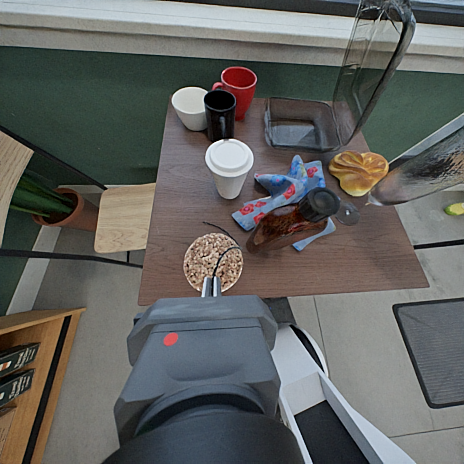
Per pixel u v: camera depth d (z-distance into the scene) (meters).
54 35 0.391
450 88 0.564
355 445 0.208
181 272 0.296
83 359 0.806
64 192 0.879
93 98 0.542
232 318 0.105
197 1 0.403
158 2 0.393
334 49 0.440
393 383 0.858
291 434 0.053
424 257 1.132
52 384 0.702
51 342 0.728
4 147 0.389
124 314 0.887
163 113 0.604
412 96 0.585
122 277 0.953
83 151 0.768
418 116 0.667
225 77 0.387
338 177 0.389
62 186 1.033
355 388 0.839
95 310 0.884
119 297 0.914
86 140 0.707
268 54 0.444
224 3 0.408
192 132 0.423
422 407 0.830
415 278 0.322
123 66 0.463
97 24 0.357
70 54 0.433
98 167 0.885
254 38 0.390
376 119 0.672
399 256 0.337
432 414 0.822
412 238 1.180
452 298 1.041
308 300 0.978
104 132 0.672
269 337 0.115
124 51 0.425
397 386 0.854
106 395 0.764
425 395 0.846
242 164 0.246
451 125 1.698
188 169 0.379
